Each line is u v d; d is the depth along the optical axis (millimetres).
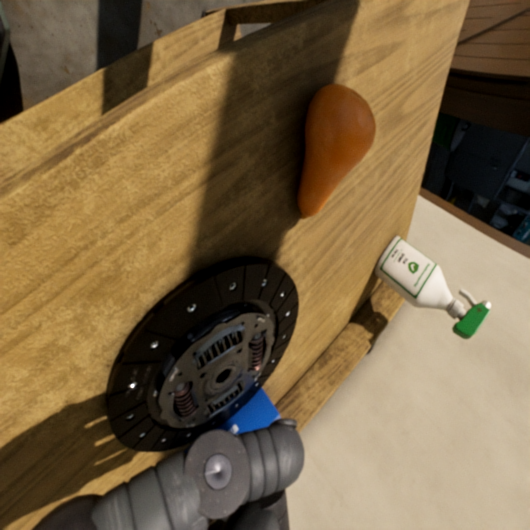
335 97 184
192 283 220
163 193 176
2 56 507
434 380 551
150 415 270
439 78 371
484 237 723
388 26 238
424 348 598
